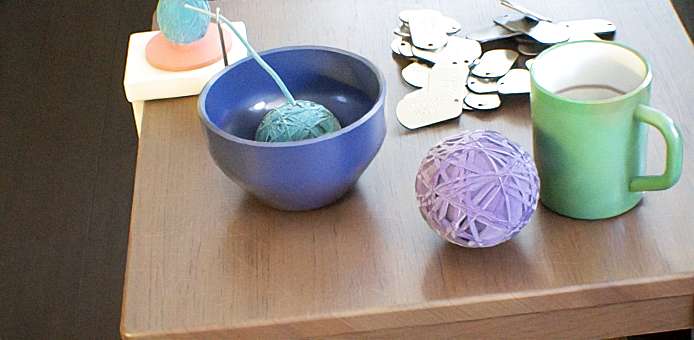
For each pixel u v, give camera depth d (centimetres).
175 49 118.0
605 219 99.3
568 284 94.0
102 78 231.5
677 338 169.7
